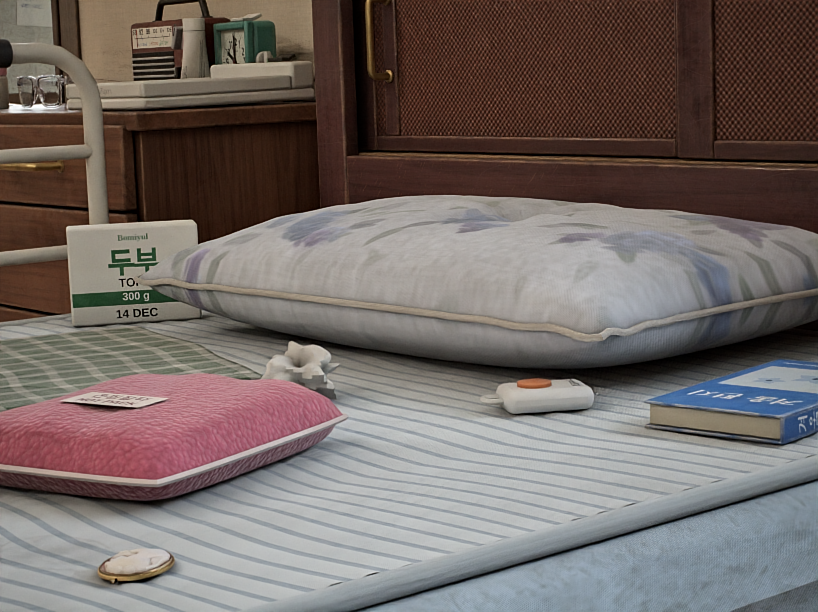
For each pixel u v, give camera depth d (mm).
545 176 1808
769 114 1609
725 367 1336
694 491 955
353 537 888
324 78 2081
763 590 939
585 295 1219
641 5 1737
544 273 1258
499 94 1913
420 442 1112
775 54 1595
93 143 1932
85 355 1493
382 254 1391
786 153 1594
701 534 938
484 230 1371
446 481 1001
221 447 999
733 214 1619
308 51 2501
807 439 1076
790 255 1360
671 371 1326
